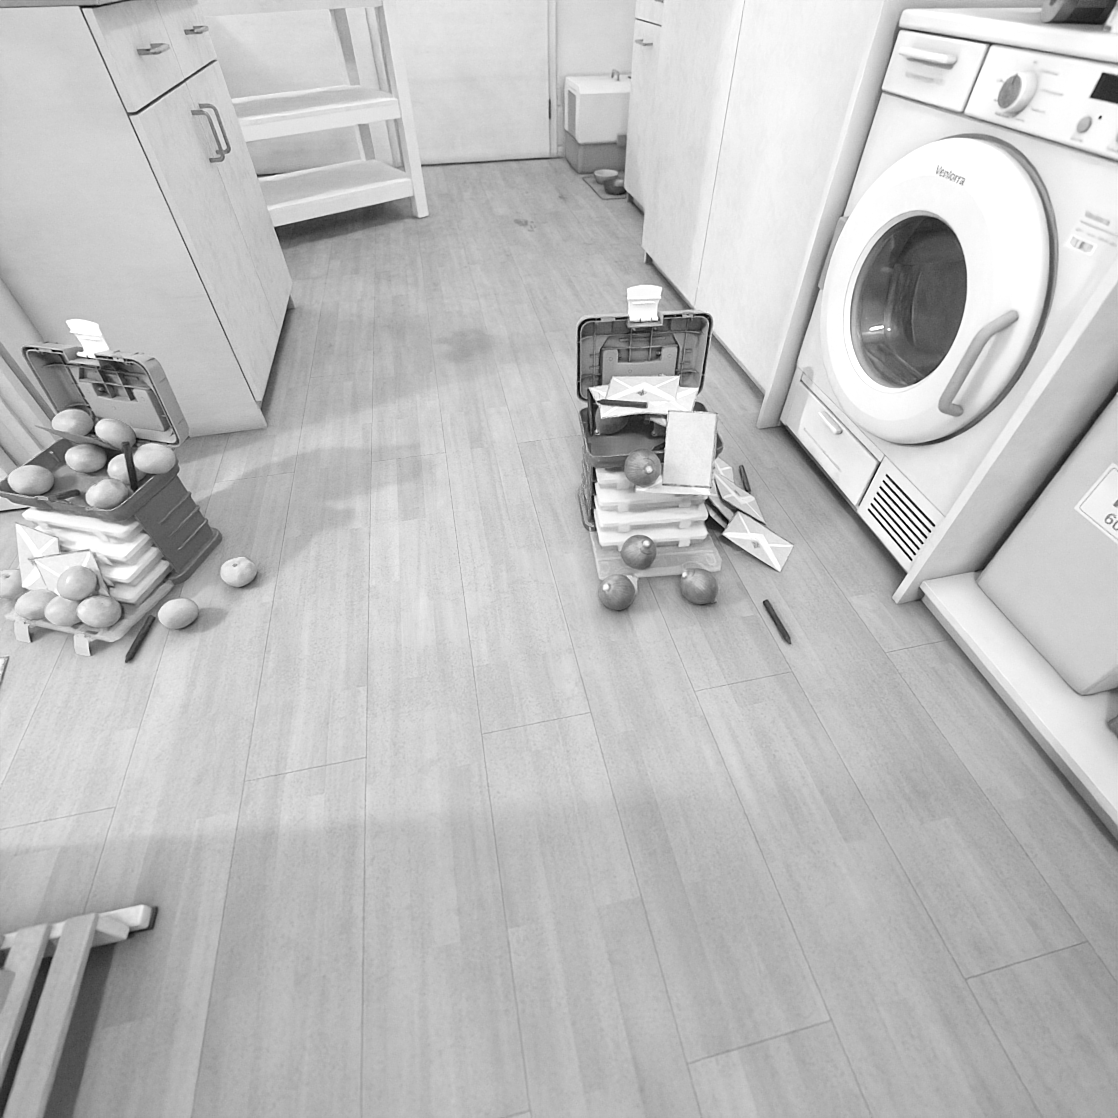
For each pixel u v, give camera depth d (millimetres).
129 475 1075
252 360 1503
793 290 1400
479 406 1658
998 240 820
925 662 1068
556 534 1300
